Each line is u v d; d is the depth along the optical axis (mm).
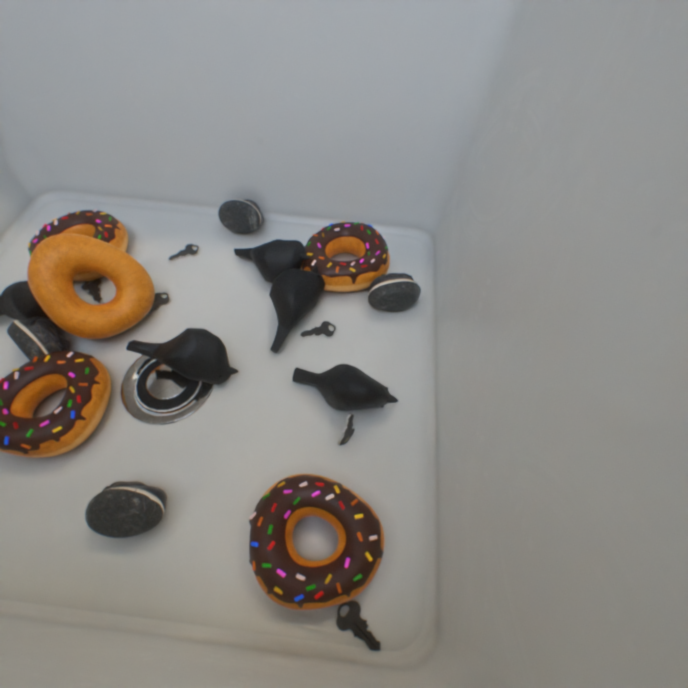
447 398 330
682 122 126
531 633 164
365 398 320
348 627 272
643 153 141
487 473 230
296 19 326
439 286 417
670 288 120
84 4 332
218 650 246
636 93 150
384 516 313
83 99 399
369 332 407
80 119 417
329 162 427
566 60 210
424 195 448
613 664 121
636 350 130
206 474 324
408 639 271
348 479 327
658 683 106
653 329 124
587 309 159
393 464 336
